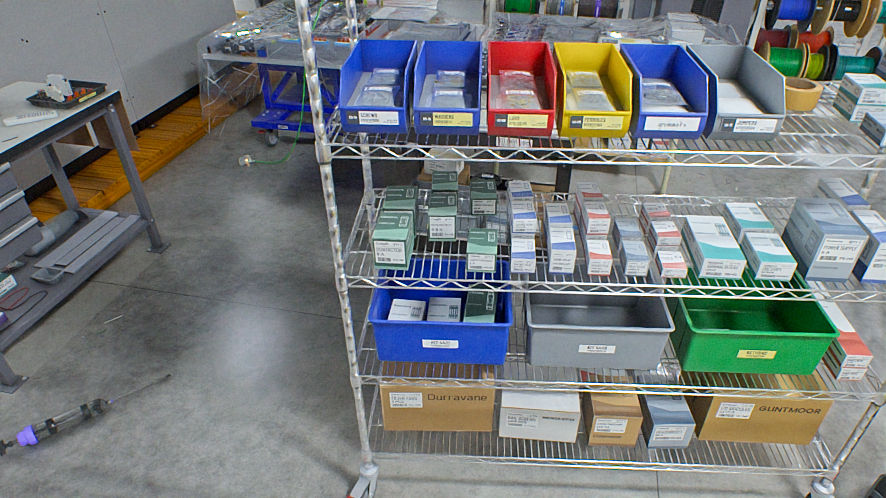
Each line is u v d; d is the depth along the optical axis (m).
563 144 2.412
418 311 1.776
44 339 2.647
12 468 2.114
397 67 1.459
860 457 2.164
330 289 2.941
